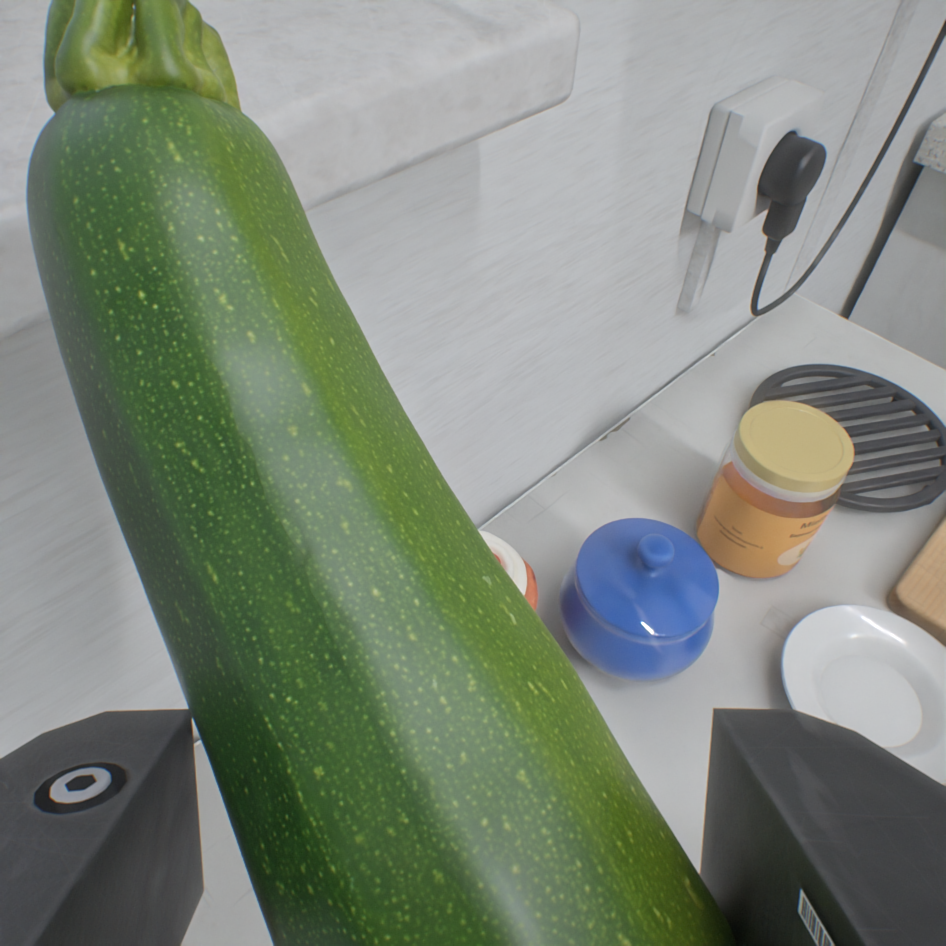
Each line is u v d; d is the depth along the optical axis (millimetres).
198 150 88
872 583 508
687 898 82
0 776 79
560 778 78
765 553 480
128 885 75
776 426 461
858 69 554
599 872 75
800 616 489
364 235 305
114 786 77
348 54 219
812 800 76
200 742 423
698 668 463
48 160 88
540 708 81
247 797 81
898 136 702
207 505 81
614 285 477
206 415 83
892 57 581
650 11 352
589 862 75
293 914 77
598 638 417
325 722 76
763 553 480
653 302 532
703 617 406
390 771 74
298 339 87
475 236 354
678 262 524
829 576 510
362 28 233
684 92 410
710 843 94
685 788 416
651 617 402
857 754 84
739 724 90
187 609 83
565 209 393
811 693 440
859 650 467
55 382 246
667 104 405
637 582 411
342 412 86
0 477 252
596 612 408
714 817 93
